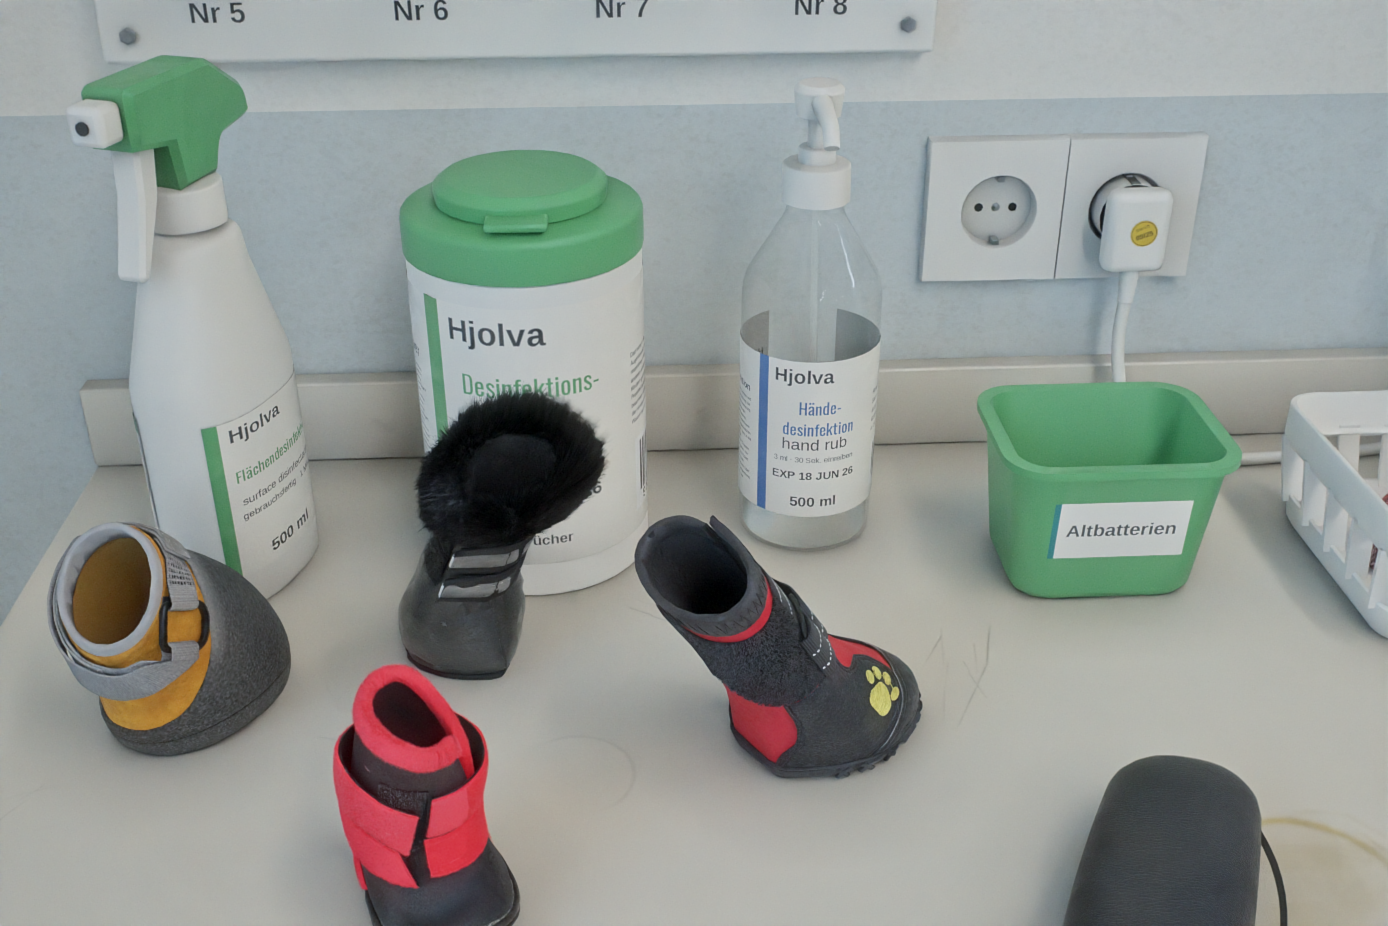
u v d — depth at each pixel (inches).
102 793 24.21
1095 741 25.30
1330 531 29.14
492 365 26.70
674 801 24.02
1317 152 32.42
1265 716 25.88
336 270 32.49
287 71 30.36
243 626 24.96
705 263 32.89
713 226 32.48
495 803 23.98
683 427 34.04
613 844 23.16
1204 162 32.39
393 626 28.29
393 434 33.72
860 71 31.01
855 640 25.81
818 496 29.76
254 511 28.00
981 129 31.76
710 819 23.65
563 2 29.23
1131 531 28.04
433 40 29.45
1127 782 22.36
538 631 28.14
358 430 33.62
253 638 25.20
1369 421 31.06
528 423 24.28
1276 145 32.29
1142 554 28.36
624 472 28.84
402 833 20.27
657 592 22.12
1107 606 28.83
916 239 32.89
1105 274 33.14
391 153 31.30
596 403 27.56
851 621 28.41
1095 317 34.05
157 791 24.25
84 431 34.04
